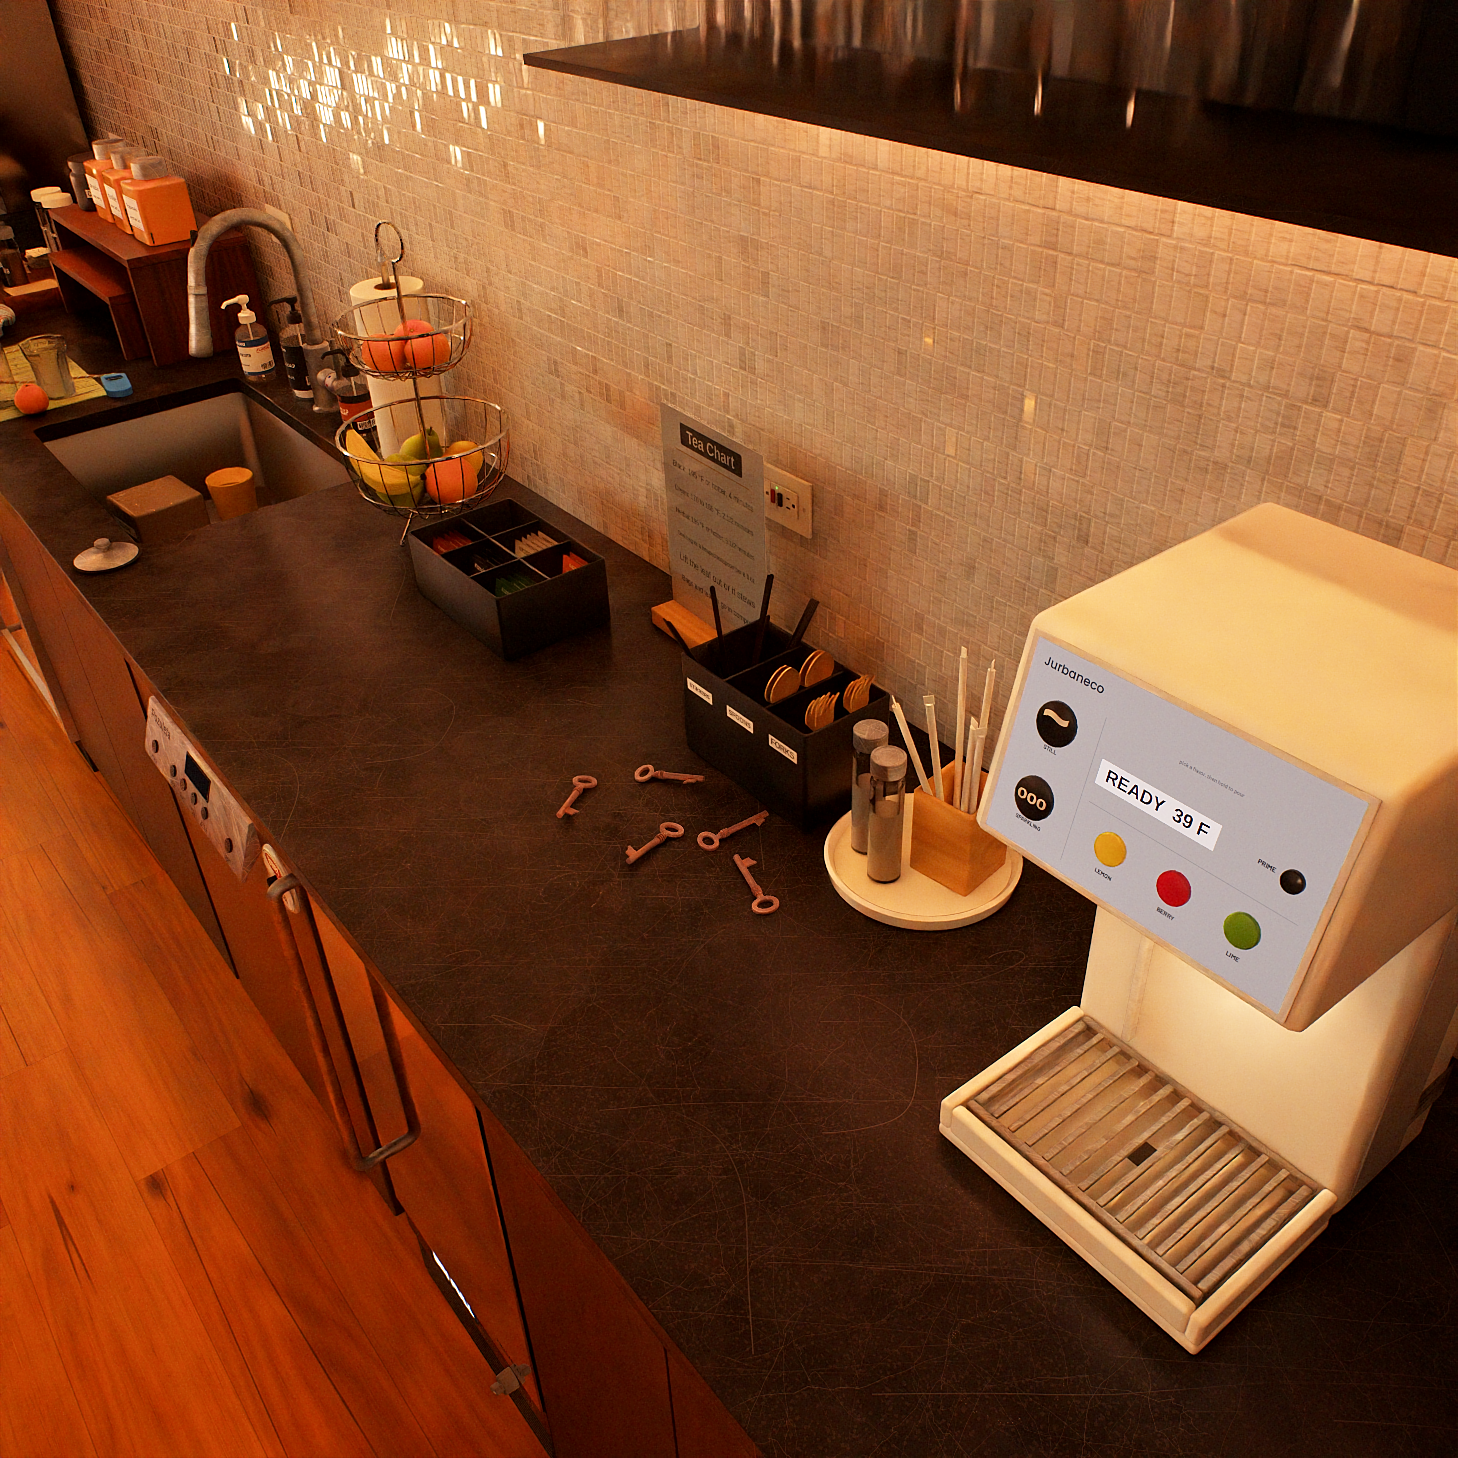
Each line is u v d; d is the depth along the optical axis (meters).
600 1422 1.349
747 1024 1.196
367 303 1.909
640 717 1.600
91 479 2.544
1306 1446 0.877
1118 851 0.810
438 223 2.047
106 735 2.511
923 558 1.439
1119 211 1.081
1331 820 0.704
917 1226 1.022
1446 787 0.709
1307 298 0.982
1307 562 0.878
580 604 1.745
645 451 1.816
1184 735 0.765
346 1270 1.981
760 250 1.460
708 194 1.495
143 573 1.956
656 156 1.544
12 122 3.227
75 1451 1.777
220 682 1.702
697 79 1.138
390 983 1.256
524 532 1.840
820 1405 0.912
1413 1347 0.929
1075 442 1.210
